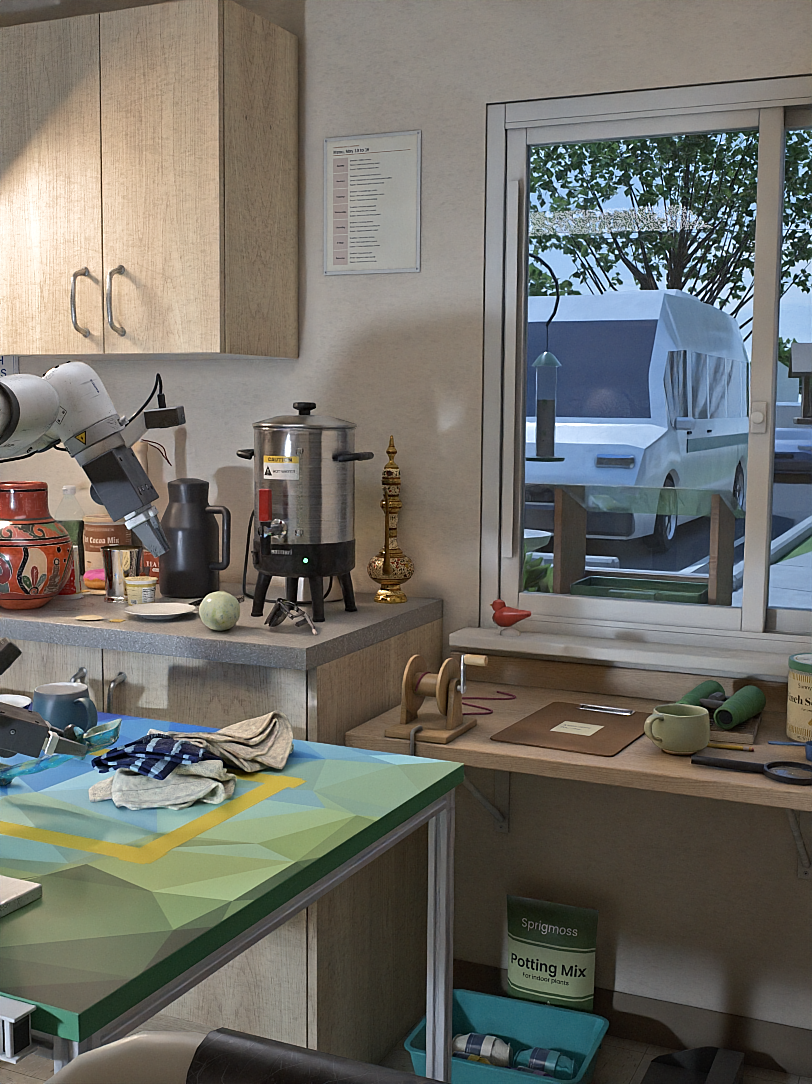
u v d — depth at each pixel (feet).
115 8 9.650
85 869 4.971
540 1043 8.330
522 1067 7.854
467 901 9.124
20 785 6.046
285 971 7.563
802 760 6.947
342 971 7.787
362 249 8.969
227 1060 1.506
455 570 8.921
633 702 8.275
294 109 9.031
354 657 7.717
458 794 9.074
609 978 8.729
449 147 8.645
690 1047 8.521
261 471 8.023
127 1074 1.548
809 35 7.629
